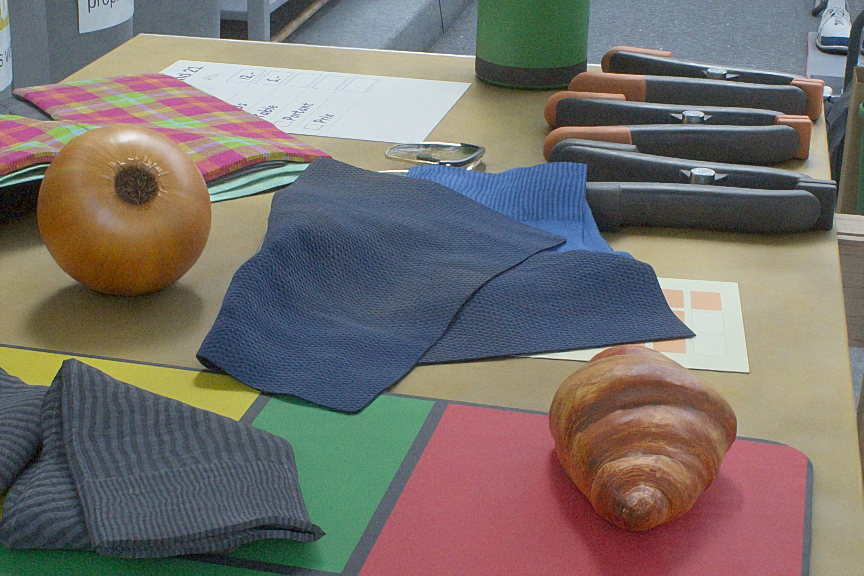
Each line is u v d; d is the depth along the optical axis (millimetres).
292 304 671
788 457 577
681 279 745
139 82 1021
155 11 2706
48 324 683
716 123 941
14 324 682
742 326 695
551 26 1042
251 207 829
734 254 779
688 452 528
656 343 676
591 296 704
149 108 967
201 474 525
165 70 1087
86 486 513
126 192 678
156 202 680
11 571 497
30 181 803
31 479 521
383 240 729
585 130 894
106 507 501
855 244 880
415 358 652
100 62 1107
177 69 1090
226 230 796
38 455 556
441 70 1104
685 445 528
